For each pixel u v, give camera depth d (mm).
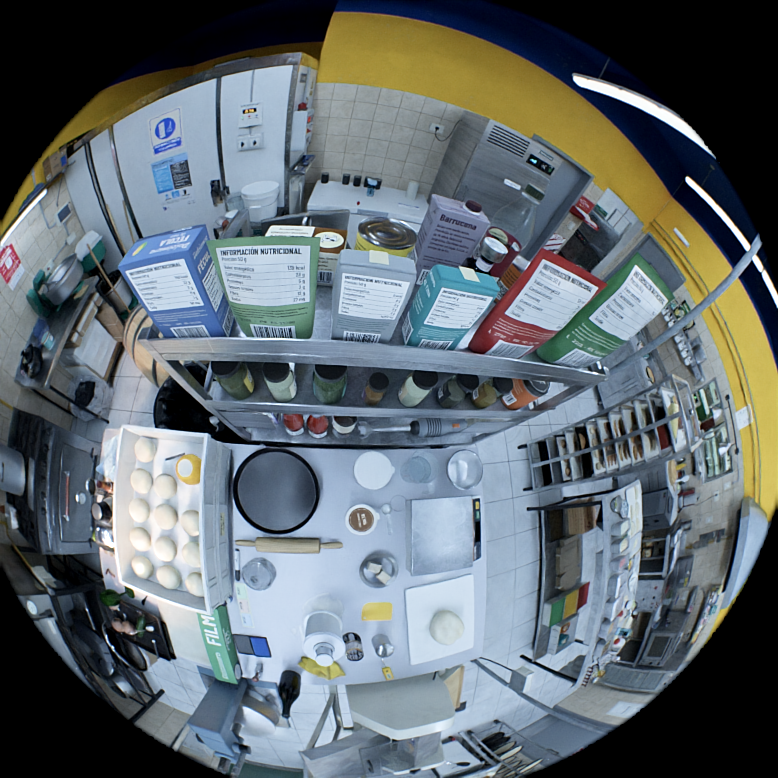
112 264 1528
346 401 657
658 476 1564
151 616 478
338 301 309
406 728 296
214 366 478
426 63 729
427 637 719
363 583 803
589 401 2670
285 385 560
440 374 745
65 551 527
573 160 1352
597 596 968
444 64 712
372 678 605
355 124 1409
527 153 1111
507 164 1250
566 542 1602
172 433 657
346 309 321
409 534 858
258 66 418
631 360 413
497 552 1763
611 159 1079
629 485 1233
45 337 665
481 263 347
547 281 274
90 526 943
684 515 1256
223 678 408
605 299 295
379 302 308
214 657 455
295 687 456
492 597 1588
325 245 382
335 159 1767
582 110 682
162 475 645
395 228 383
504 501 1955
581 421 1485
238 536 782
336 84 966
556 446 1865
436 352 391
